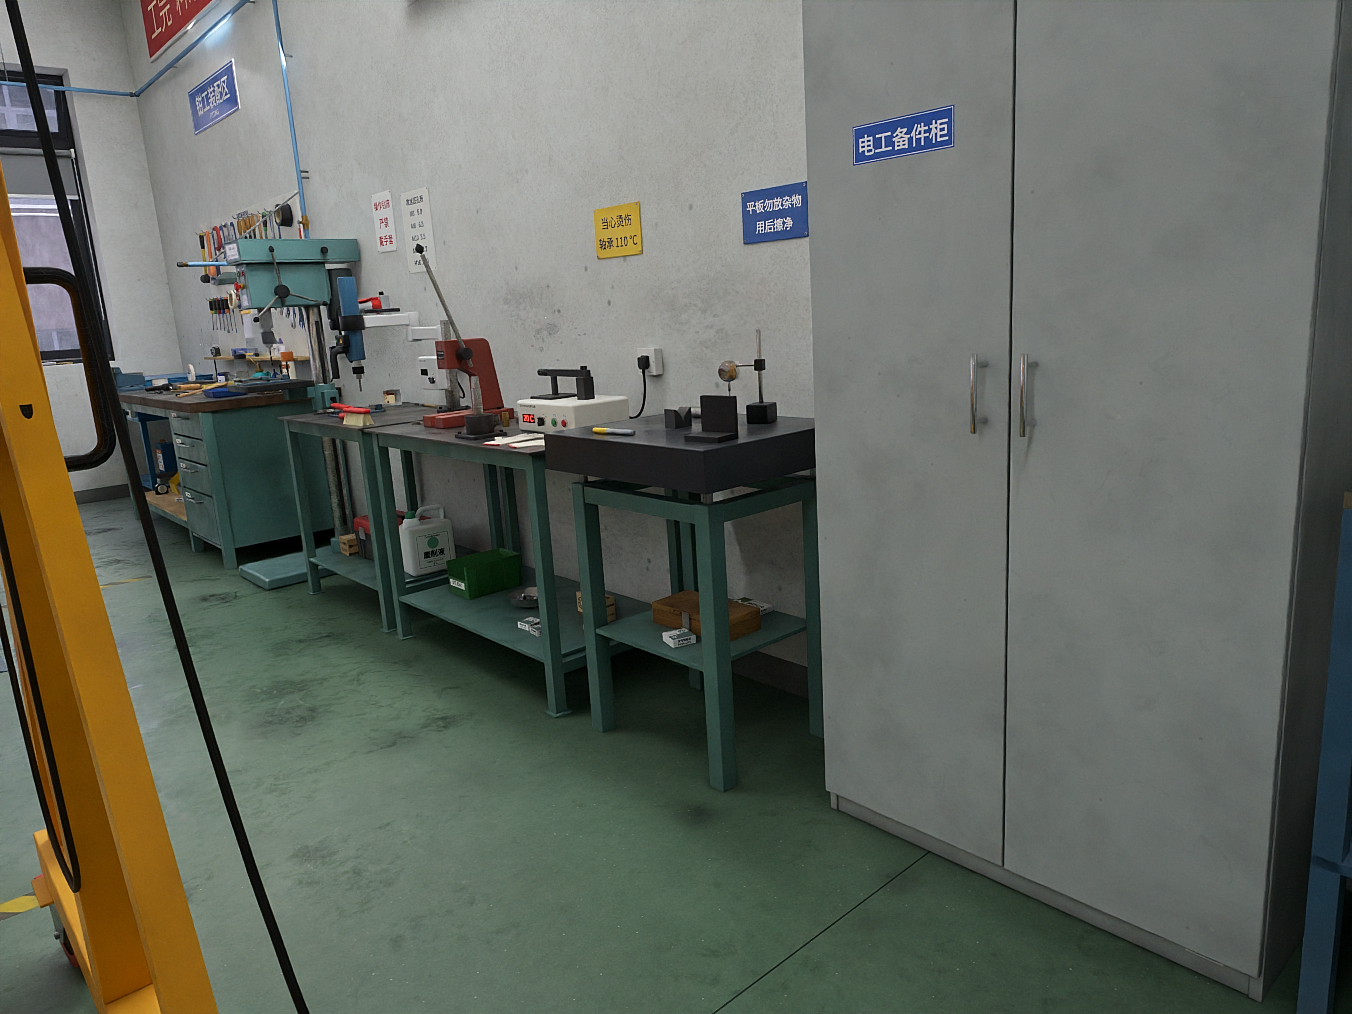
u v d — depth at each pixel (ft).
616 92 9.572
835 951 5.592
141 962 4.297
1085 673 5.327
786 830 6.893
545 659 9.018
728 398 7.090
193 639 12.012
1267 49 4.133
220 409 15.002
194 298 21.721
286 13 15.108
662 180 9.308
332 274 14.571
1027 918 5.779
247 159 17.584
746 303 8.772
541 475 8.621
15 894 6.682
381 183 13.762
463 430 10.364
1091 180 4.797
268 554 16.293
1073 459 5.145
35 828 7.574
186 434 15.697
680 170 9.094
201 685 10.428
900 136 5.566
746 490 9.240
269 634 12.026
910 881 6.210
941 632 6.015
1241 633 4.666
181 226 21.432
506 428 10.307
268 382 14.128
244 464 15.415
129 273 22.540
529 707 9.316
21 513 3.788
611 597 10.021
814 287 6.260
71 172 22.007
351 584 14.101
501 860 6.734
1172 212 4.542
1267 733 4.662
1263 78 4.164
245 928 6.145
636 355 10.119
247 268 13.670
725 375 8.041
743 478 6.984
